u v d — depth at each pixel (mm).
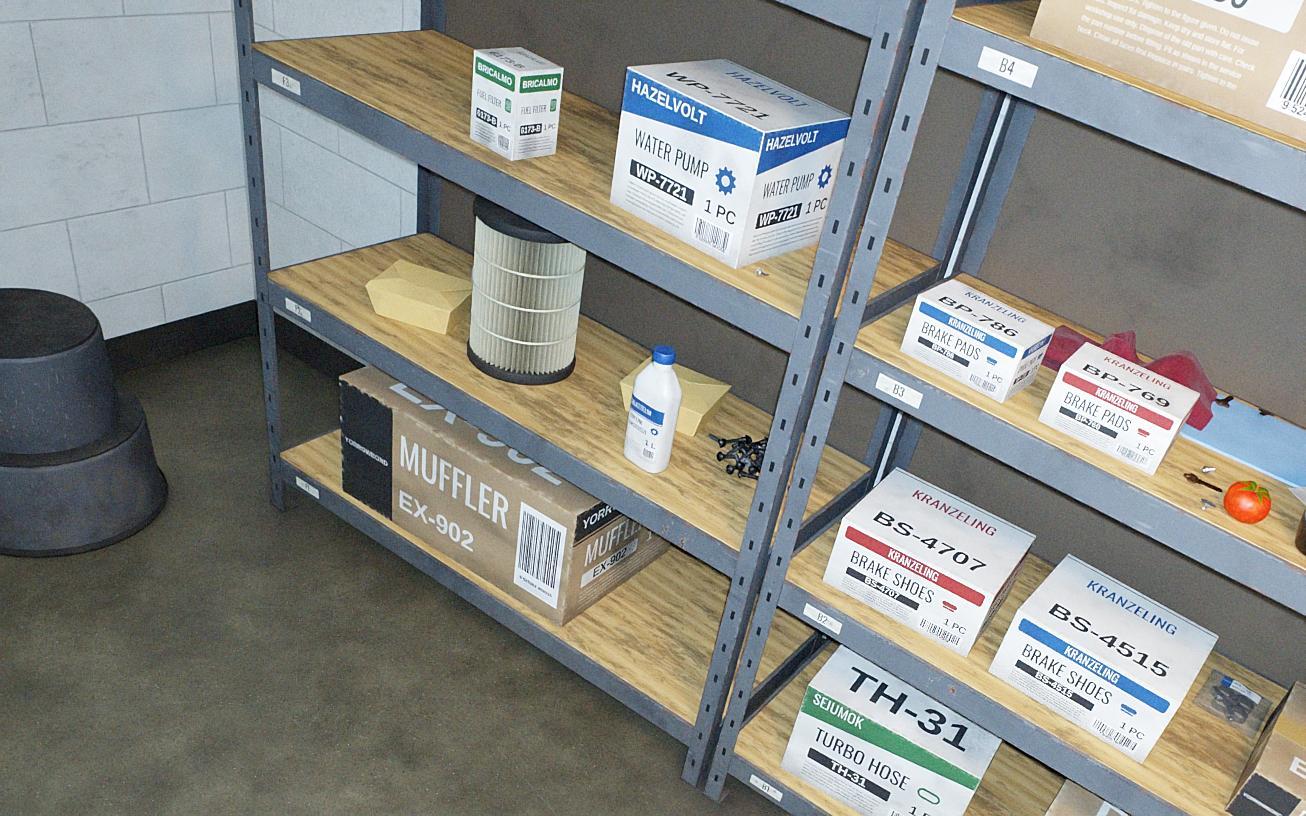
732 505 1914
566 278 1965
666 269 1626
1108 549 1950
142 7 2358
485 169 1723
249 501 2488
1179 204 1636
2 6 2138
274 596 2278
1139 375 1457
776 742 2095
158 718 1977
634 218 1692
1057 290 1790
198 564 2298
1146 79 1224
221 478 2527
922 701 1944
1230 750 1715
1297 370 1653
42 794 1809
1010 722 1668
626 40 2000
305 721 2049
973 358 1486
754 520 1753
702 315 2187
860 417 2100
